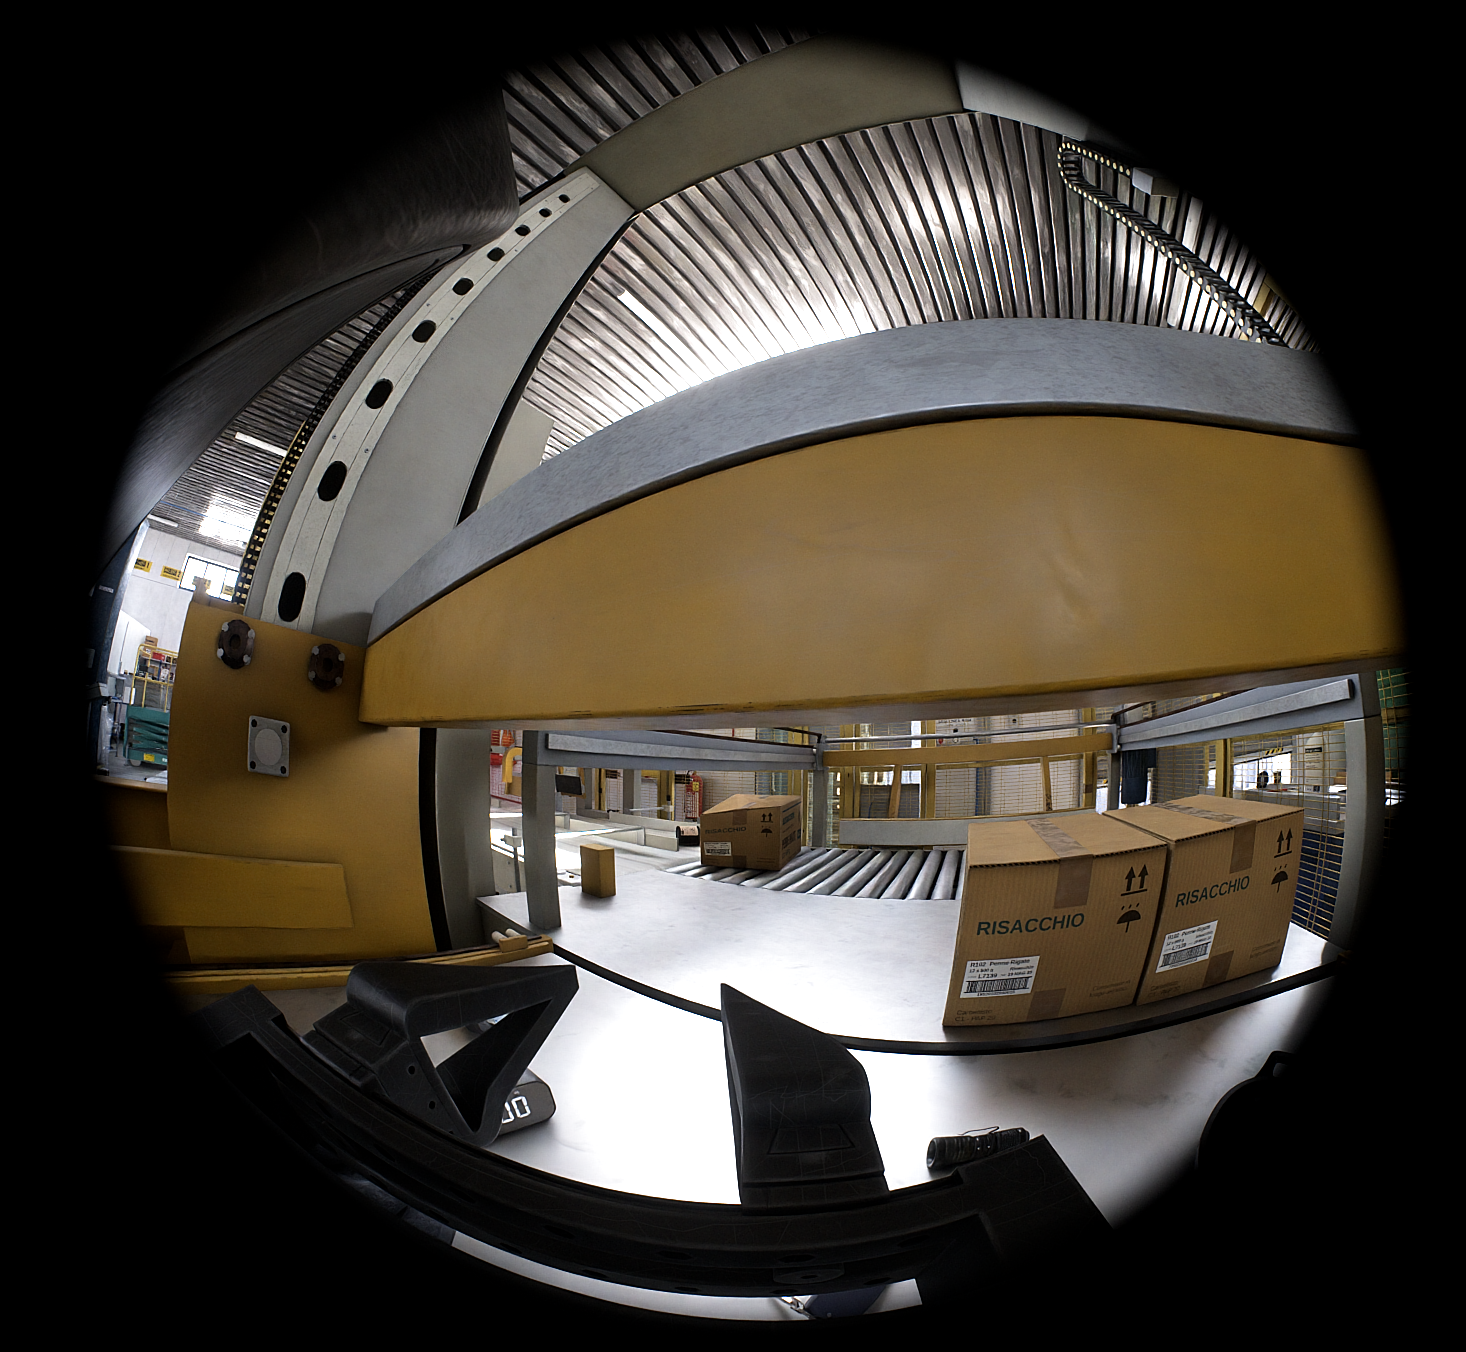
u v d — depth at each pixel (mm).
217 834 215
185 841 157
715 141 677
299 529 382
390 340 441
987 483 143
